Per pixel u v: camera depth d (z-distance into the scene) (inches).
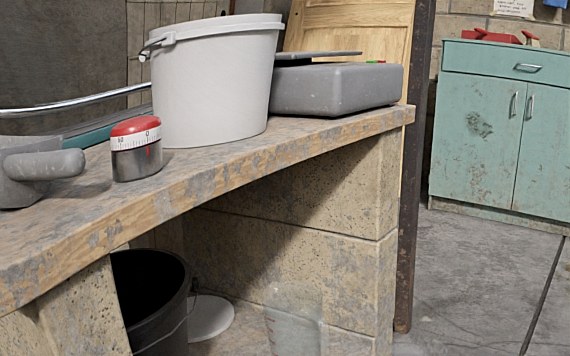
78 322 12.71
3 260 9.39
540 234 89.29
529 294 68.44
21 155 11.87
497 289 68.82
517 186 86.78
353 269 38.17
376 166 33.72
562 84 75.81
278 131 23.66
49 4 45.14
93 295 13.27
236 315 42.54
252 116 21.60
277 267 40.58
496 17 89.43
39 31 44.98
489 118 82.54
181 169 16.97
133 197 13.99
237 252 41.36
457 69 79.96
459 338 57.63
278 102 26.93
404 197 49.09
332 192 35.75
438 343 56.00
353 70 26.44
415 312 61.47
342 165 34.48
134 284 33.45
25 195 12.99
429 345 55.49
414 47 41.55
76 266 11.75
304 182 36.10
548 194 85.65
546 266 77.20
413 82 43.25
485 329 59.56
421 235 83.37
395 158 35.70
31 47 44.68
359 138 28.49
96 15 50.84
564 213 86.31
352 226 36.56
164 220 15.53
